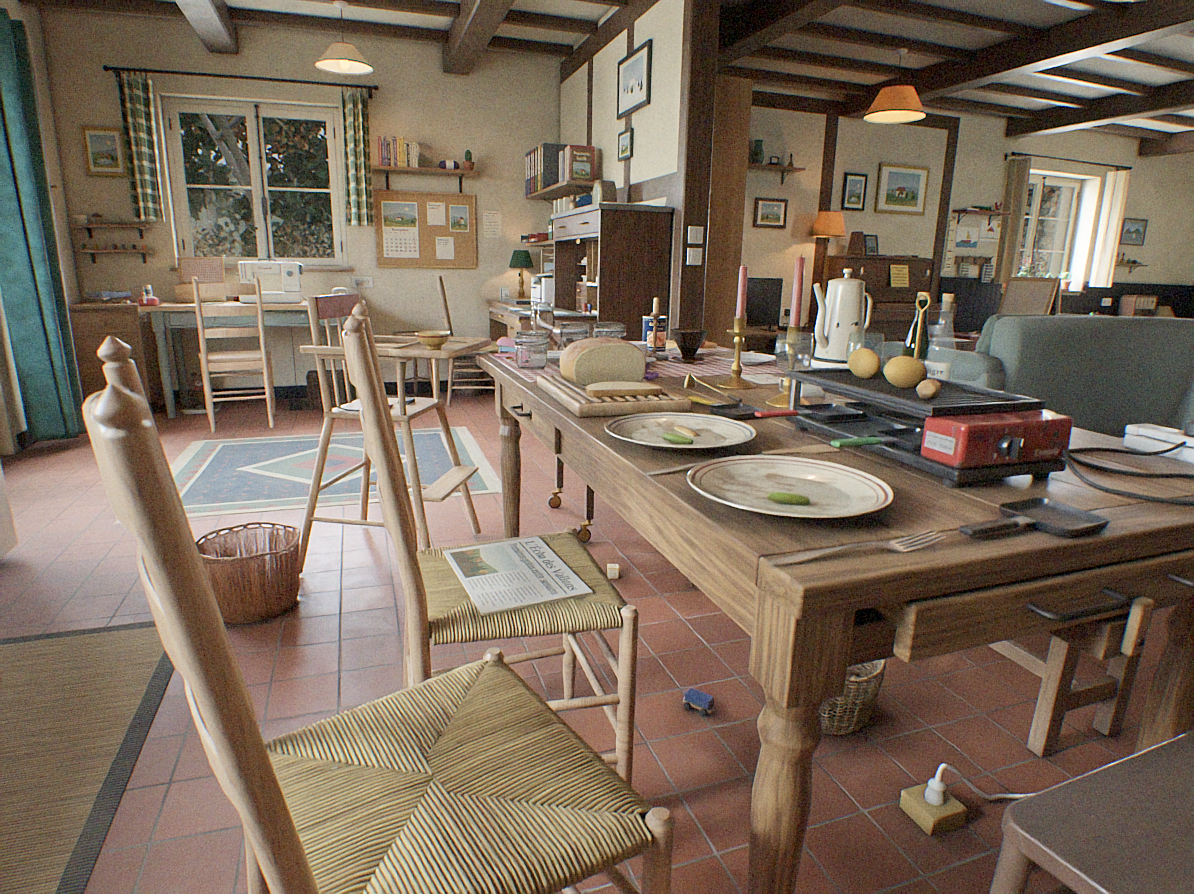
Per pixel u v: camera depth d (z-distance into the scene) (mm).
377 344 2463
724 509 830
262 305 4227
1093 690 1511
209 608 453
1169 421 4138
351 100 4839
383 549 2566
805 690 759
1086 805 755
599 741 1543
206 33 4251
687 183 3544
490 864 683
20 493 3085
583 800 770
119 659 1799
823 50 5064
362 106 4905
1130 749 1522
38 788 1340
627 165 4273
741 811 1345
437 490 2297
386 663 1829
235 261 5126
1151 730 1106
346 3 4093
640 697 1706
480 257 5606
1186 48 4622
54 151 4450
